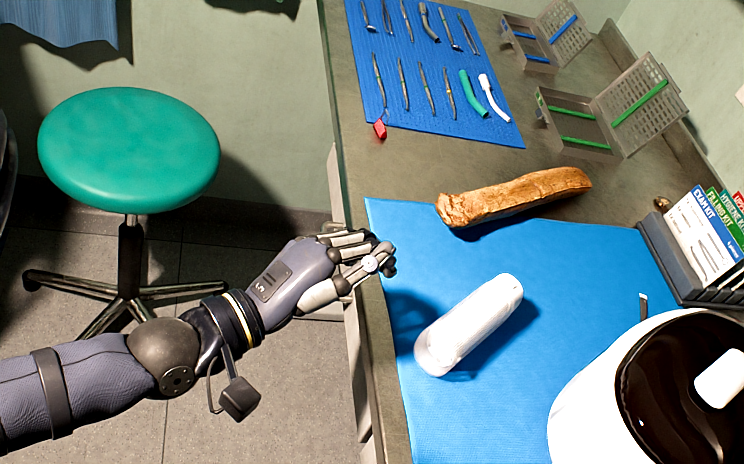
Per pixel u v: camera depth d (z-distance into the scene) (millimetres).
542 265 935
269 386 1662
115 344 533
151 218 1895
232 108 1654
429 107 1109
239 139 1734
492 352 795
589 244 1004
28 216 1767
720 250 950
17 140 1632
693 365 664
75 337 1582
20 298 1603
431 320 798
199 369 554
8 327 1545
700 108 1337
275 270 609
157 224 1890
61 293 1647
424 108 1105
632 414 612
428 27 1279
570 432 664
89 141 1190
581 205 1068
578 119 1254
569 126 1229
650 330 715
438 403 720
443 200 884
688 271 972
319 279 597
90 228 1806
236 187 1866
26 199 1781
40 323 1577
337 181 1059
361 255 620
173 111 1317
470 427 711
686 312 756
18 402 474
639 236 1062
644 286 978
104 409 517
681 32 1410
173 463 1459
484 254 910
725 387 640
